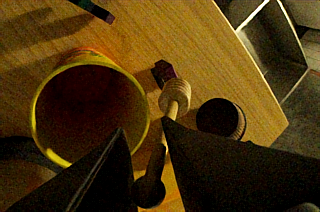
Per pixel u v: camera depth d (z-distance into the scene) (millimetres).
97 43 256
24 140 260
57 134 184
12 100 248
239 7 1054
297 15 1309
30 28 227
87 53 181
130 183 88
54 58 247
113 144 80
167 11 266
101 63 142
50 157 154
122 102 219
